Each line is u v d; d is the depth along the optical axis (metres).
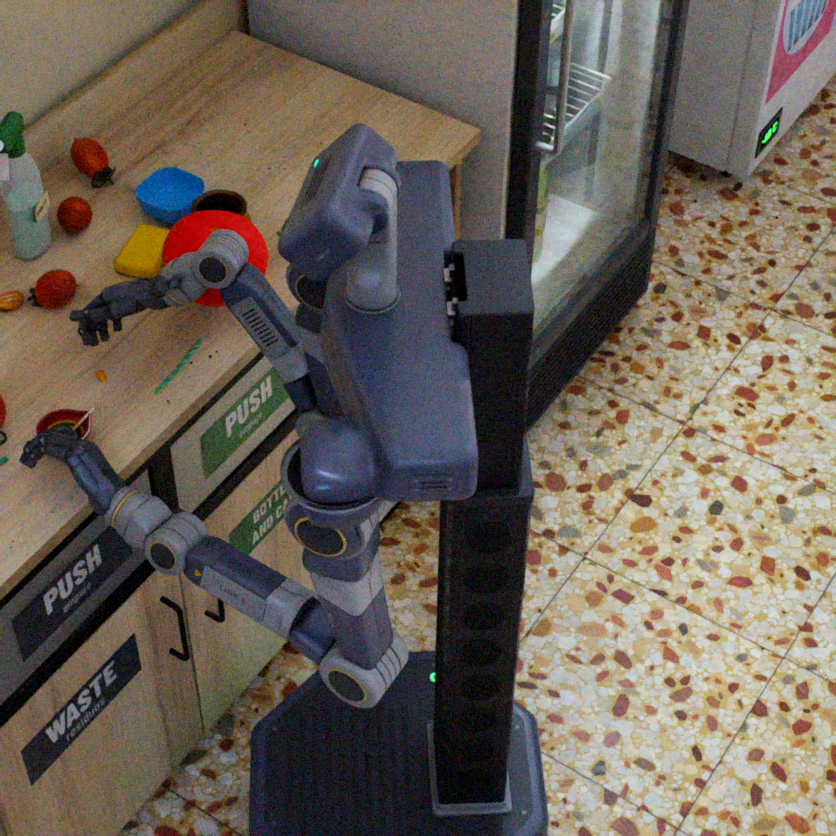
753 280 4.004
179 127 2.885
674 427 3.666
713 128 4.108
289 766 2.777
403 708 2.859
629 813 3.005
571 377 3.667
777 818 3.001
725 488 3.545
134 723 2.730
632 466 3.585
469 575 2.272
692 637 3.275
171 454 2.479
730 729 3.130
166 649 2.718
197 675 2.860
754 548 3.432
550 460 3.595
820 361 3.814
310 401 2.407
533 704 3.164
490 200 3.075
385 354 1.924
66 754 2.575
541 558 3.408
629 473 3.571
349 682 2.116
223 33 3.069
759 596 3.347
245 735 3.110
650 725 3.134
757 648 3.259
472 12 2.817
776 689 3.193
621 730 3.126
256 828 2.702
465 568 2.261
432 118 2.910
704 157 4.181
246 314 2.346
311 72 3.002
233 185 2.776
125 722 2.701
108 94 2.852
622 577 3.376
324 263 1.851
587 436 3.645
